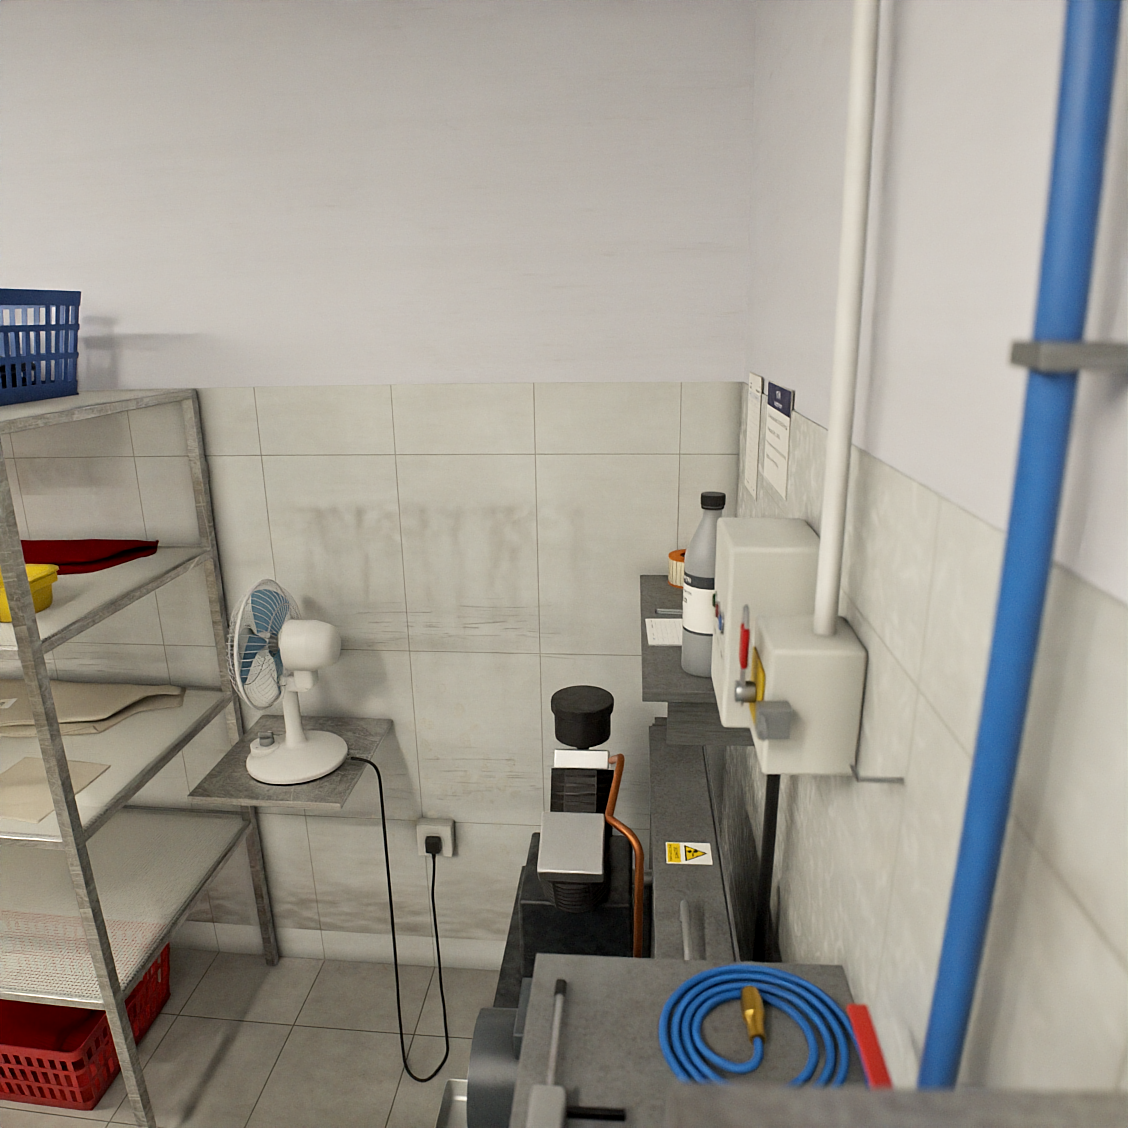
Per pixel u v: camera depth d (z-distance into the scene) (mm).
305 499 1789
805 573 898
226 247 1654
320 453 1757
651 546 1756
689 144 1531
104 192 1641
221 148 1599
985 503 505
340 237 1631
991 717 398
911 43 631
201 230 1648
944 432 574
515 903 1594
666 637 1392
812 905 950
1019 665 384
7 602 1328
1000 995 458
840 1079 672
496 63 1517
